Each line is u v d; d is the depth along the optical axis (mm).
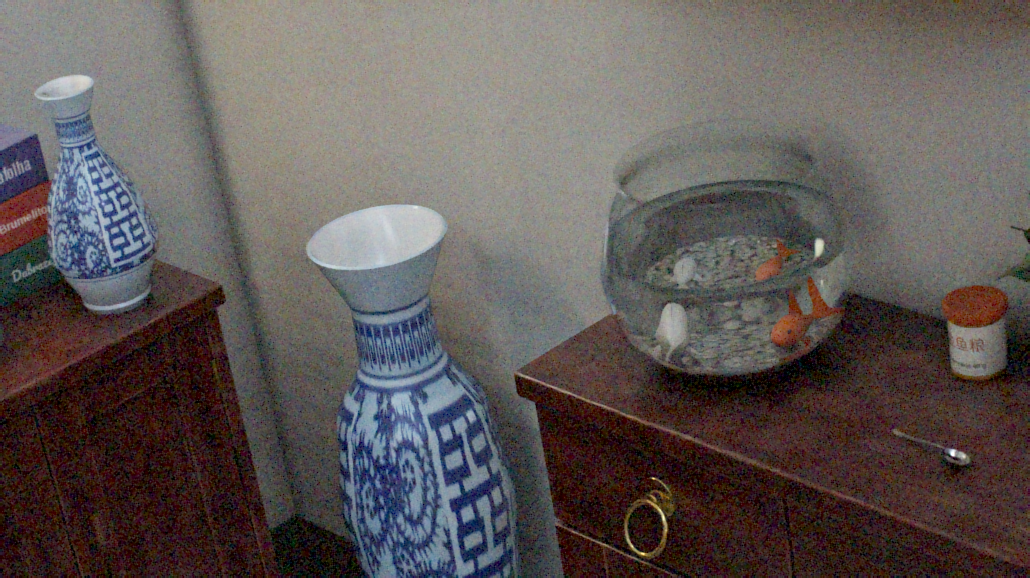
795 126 2297
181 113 3095
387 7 2715
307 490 3341
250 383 3282
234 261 3213
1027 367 2144
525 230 2696
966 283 2213
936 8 2099
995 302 2120
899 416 2102
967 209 2173
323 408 3210
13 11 2884
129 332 2570
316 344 3153
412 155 2802
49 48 2932
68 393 2546
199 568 2741
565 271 2672
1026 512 1934
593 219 2594
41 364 2532
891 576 2013
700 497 2168
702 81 2369
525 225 2692
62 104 2512
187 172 3124
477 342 2865
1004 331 2127
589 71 2494
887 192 2241
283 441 3334
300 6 2846
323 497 3315
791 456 2070
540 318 2746
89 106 2539
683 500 2190
